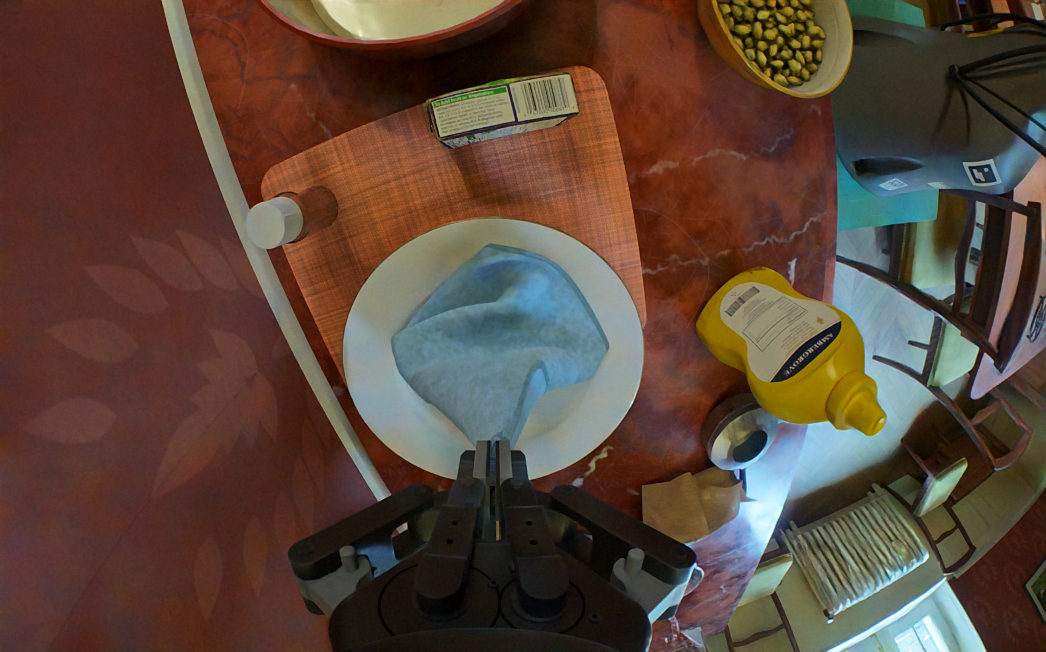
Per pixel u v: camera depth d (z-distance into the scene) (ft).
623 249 0.977
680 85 0.753
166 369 0.683
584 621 0.260
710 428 1.199
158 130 0.691
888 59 0.553
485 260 0.907
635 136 0.835
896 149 0.704
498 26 0.589
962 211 1.874
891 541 4.716
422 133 0.860
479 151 0.878
